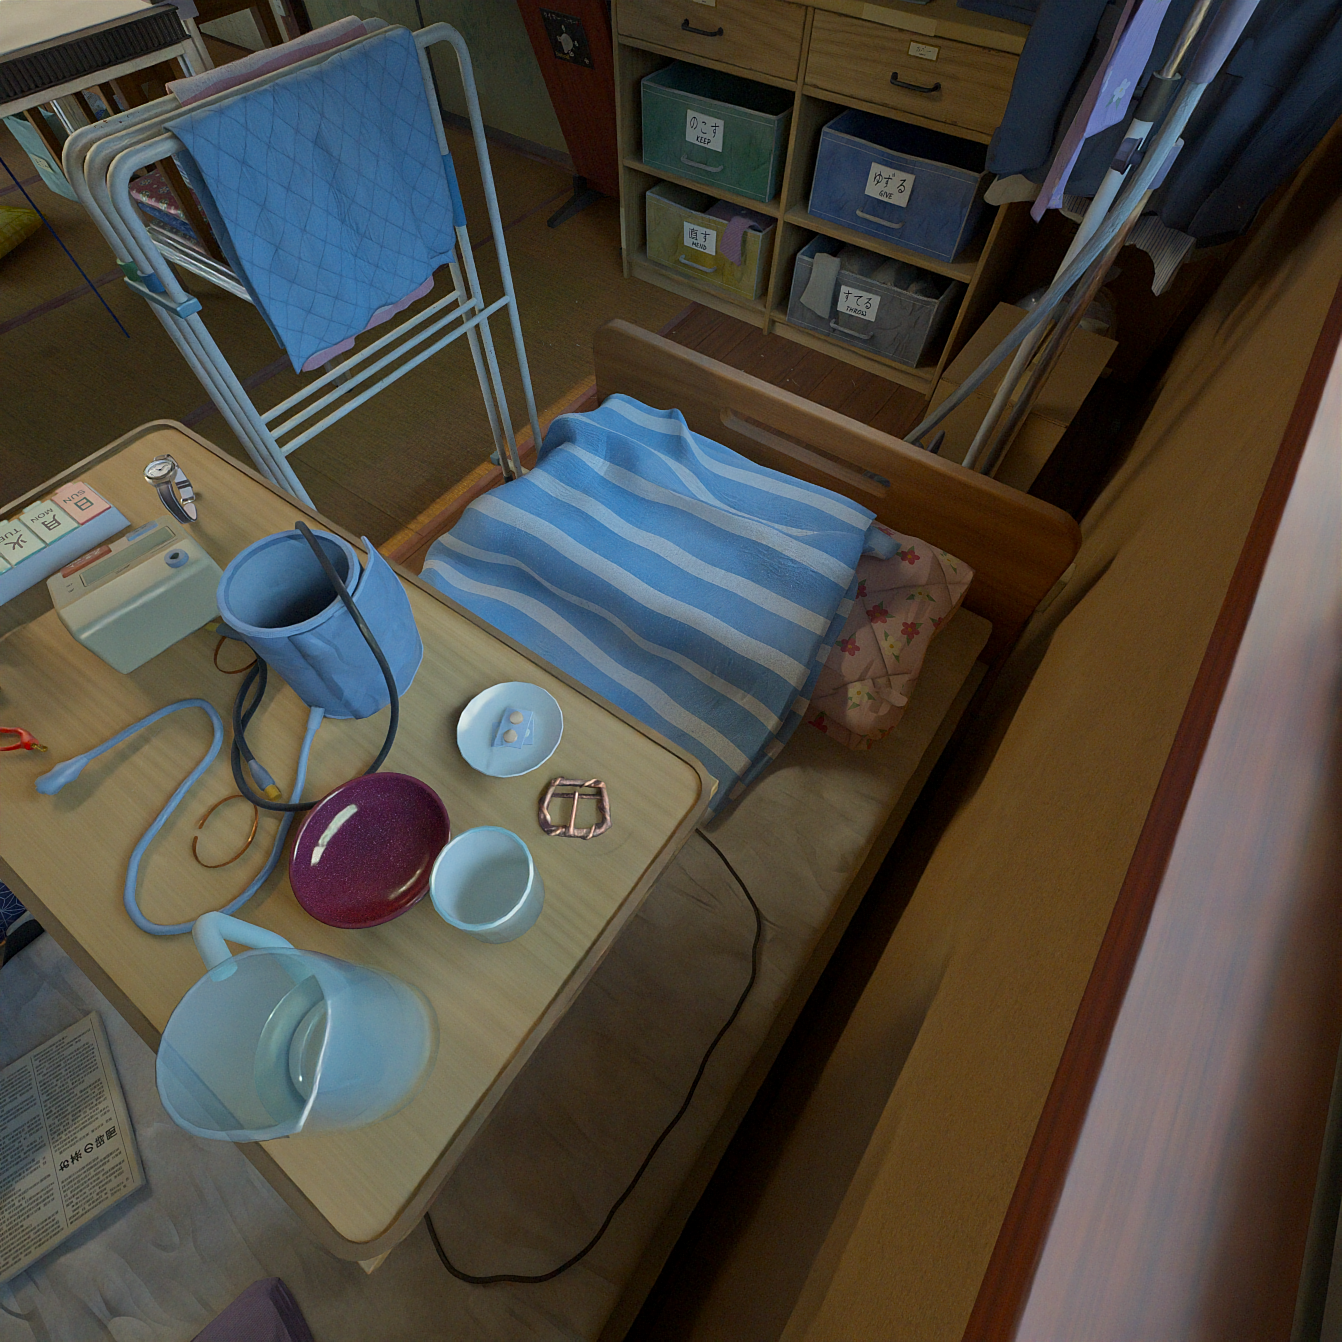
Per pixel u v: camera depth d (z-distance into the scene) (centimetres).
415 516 175.7
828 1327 41.4
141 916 51.1
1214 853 31.9
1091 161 116.9
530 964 49.8
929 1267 34.5
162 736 59.4
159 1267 69.3
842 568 94.0
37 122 228.4
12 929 84.2
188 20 131.9
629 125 197.9
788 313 204.9
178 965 49.8
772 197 189.4
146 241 83.0
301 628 48.9
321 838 52.9
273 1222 70.9
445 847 46.1
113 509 70.1
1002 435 126.4
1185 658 49.5
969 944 58.1
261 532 71.7
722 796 93.5
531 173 271.9
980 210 168.7
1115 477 150.8
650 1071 77.9
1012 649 145.8
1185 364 150.6
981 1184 34.4
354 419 195.3
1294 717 35.6
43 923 50.8
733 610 93.6
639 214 221.1
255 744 59.0
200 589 62.3
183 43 132.9
